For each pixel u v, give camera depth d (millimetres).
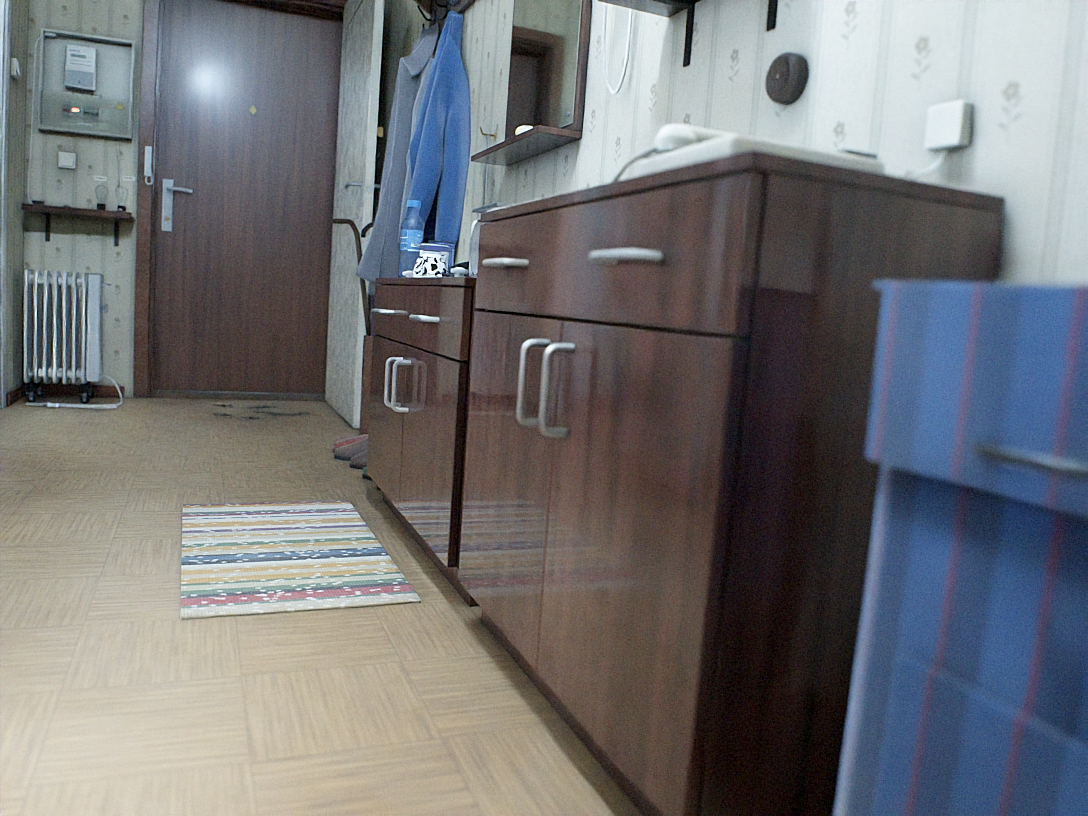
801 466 794
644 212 899
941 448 546
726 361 753
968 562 536
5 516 1943
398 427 1991
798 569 811
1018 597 501
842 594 839
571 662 1050
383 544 1972
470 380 1466
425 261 1839
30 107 3693
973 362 524
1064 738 465
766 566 795
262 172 4303
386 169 3104
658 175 872
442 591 1686
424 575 1775
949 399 541
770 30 1232
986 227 846
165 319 4223
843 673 856
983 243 847
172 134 4112
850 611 846
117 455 2710
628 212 933
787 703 831
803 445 791
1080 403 456
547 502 1133
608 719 953
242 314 4365
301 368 4523
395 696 1226
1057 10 801
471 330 1533
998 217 851
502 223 1327
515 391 1256
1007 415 500
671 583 833
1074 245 787
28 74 3670
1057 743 467
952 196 821
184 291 4239
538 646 1157
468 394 1547
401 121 2995
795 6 1178
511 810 966
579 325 1049
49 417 3311
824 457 803
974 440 522
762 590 797
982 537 527
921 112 965
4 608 1414
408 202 2232
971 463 524
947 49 929
